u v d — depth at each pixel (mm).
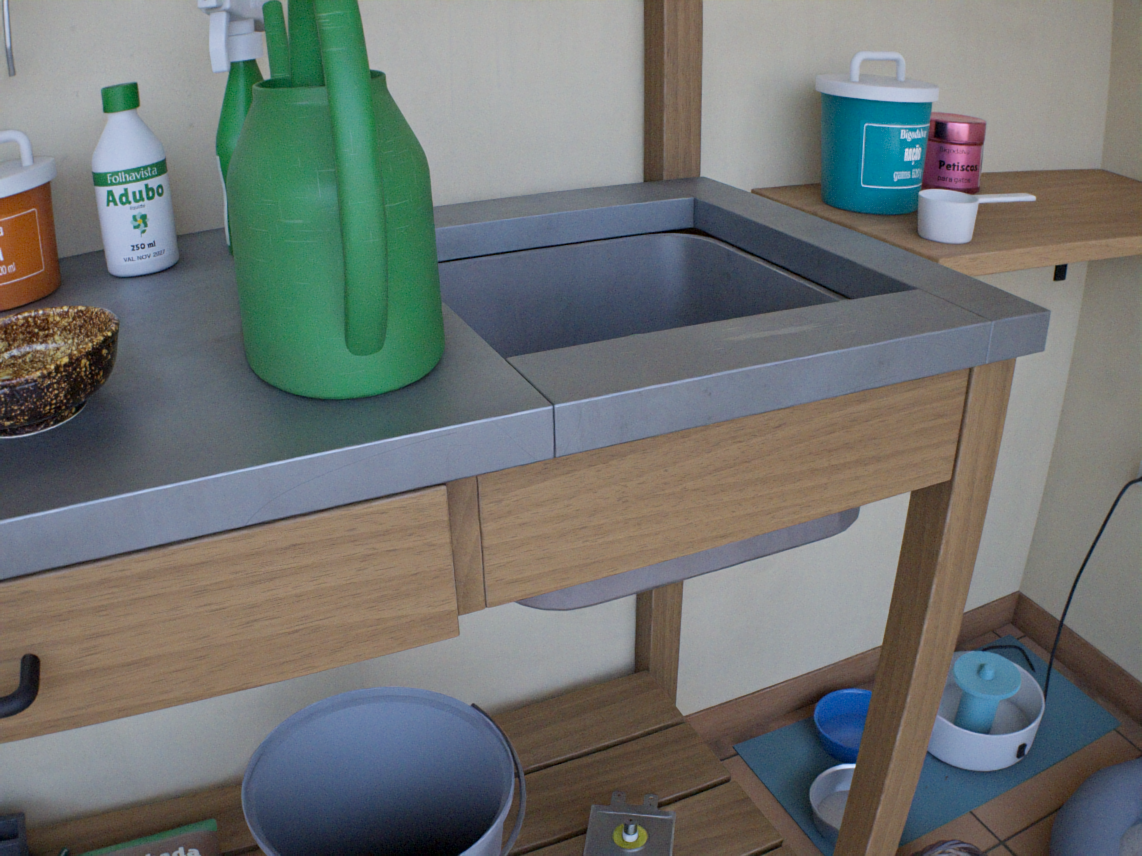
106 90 661
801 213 822
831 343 544
